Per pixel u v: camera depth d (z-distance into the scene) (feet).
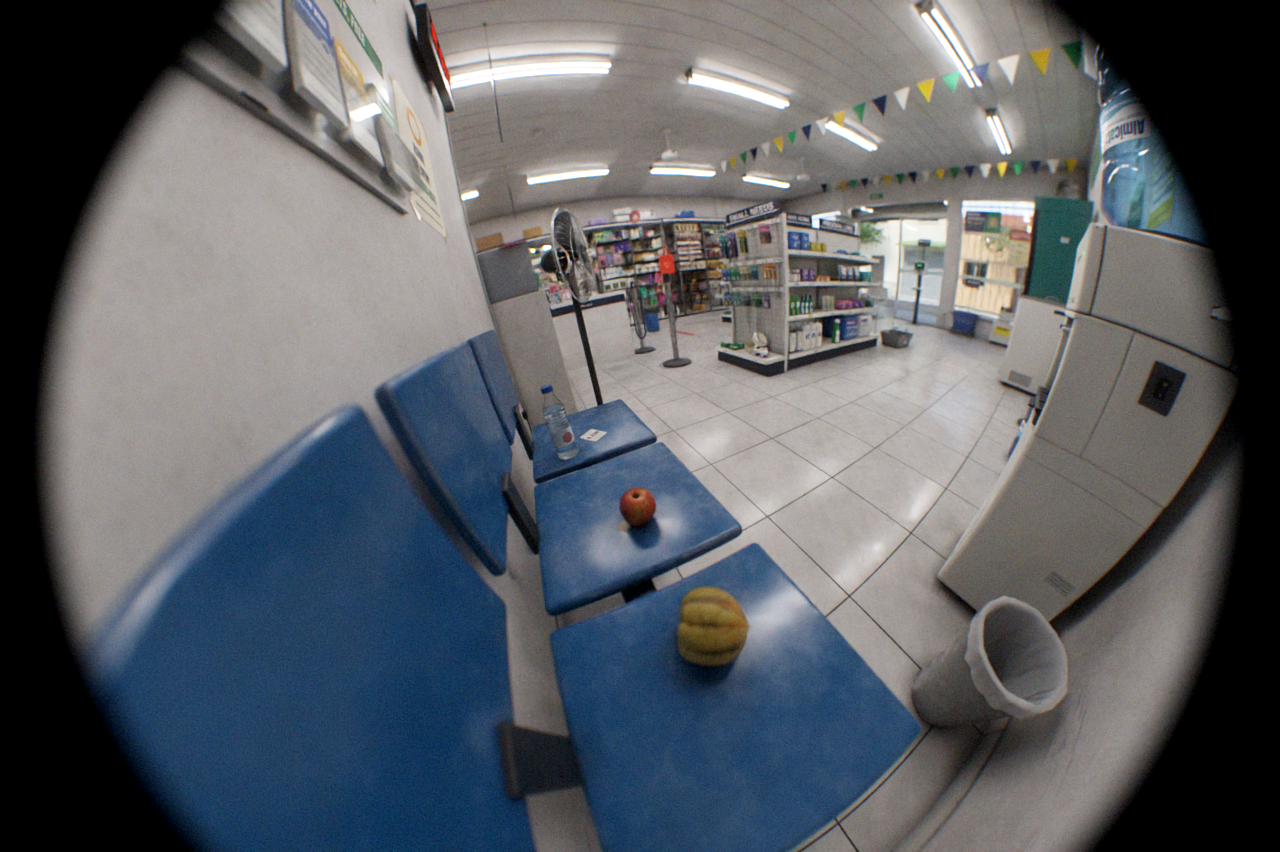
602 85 4.498
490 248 12.911
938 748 0.753
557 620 2.254
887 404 4.829
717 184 14.033
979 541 1.349
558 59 3.158
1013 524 1.059
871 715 0.578
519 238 14.058
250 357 0.298
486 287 3.905
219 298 0.192
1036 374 3.427
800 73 3.635
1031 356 3.449
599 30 2.534
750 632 1.012
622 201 14.981
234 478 0.240
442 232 2.019
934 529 2.276
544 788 0.429
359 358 0.765
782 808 0.427
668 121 6.793
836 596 2.112
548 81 3.920
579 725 0.781
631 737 0.731
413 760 0.226
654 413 6.179
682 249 16.652
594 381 4.235
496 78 3.135
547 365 4.870
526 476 3.477
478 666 0.563
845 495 3.133
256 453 0.305
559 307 8.100
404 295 1.200
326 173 0.460
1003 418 3.421
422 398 0.803
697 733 0.712
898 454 3.499
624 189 13.633
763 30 2.388
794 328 8.079
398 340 1.093
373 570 0.378
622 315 8.881
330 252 0.576
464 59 2.377
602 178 11.461
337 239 0.606
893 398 4.999
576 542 1.641
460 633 0.567
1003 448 2.805
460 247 2.708
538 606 1.990
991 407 3.846
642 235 15.525
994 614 0.844
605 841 0.414
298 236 0.408
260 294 0.309
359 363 0.763
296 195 0.353
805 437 4.407
